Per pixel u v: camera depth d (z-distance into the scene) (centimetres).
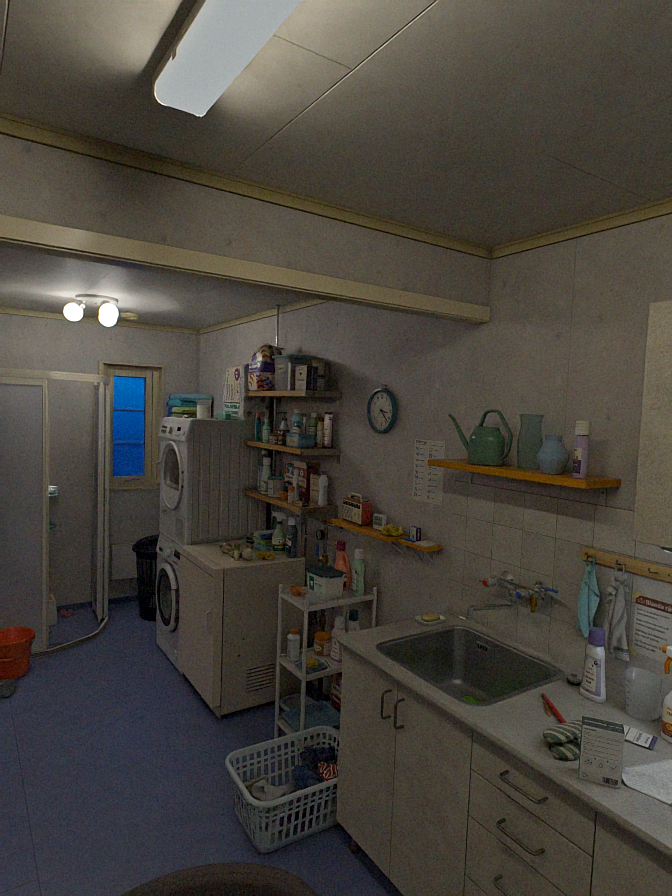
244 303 386.3
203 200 170.1
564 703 179.7
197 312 431.6
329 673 287.9
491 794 164.7
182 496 374.0
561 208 189.4
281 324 394.7
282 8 90.5
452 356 257.5
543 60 111.3
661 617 180.3
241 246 177.7
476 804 169.6
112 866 220.8
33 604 393.6
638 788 139.1
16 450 380.7
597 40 104.8
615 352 193.3
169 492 395.6
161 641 413.8
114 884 212.6
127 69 119.5
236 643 327.7
